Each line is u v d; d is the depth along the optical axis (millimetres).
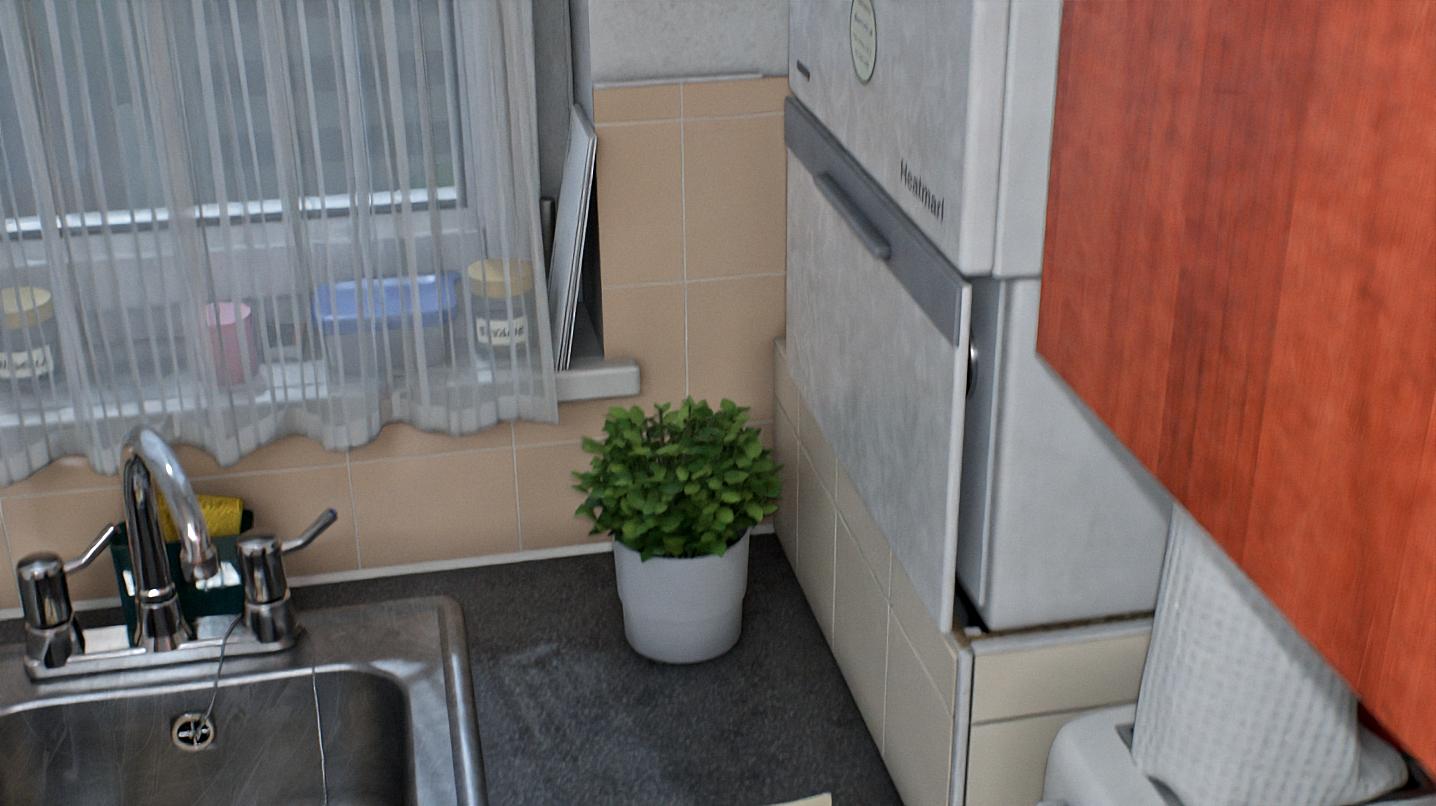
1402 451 613
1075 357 904
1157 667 1008
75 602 1559
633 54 1461
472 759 1344
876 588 1312
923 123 1056
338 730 1493
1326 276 652
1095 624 1147
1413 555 613
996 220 1005
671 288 1551
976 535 1126
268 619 1474
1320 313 659
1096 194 857
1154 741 1020
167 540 1501
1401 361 608
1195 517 782
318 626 1527
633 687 1442
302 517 1571
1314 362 667
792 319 1463
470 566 1623
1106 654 1140
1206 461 766
